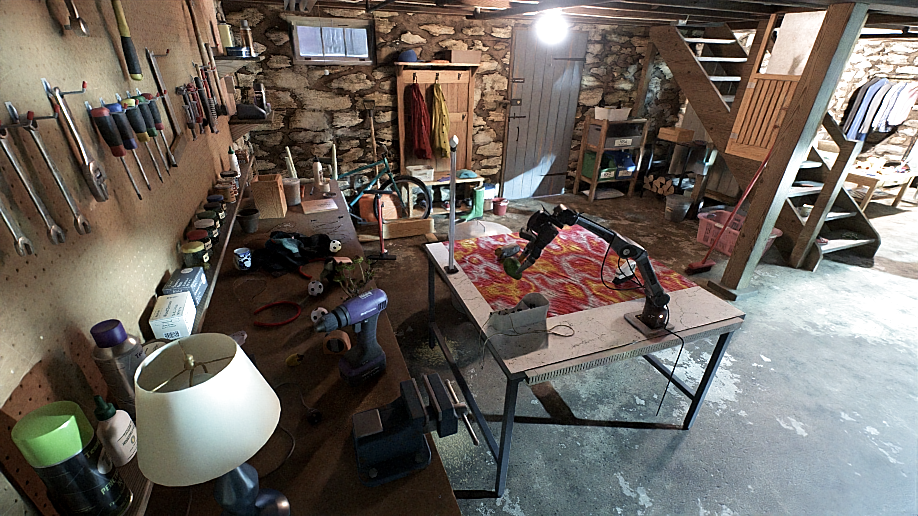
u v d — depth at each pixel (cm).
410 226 403.9
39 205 59.4
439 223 444.7
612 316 166.0
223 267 162.6
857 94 683.0
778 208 289.3
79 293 69.5
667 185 496.3
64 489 51.1
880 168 509.0
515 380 138.8
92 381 69.2
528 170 510.9
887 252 404.3
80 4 85.3
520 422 206.2
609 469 183.9
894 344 271.3
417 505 79.0
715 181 534.0
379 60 397.4
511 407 145.0
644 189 569.3
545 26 442.4
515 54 438.2
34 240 60.4
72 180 72.5
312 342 122.3
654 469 184.4
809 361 253.7
